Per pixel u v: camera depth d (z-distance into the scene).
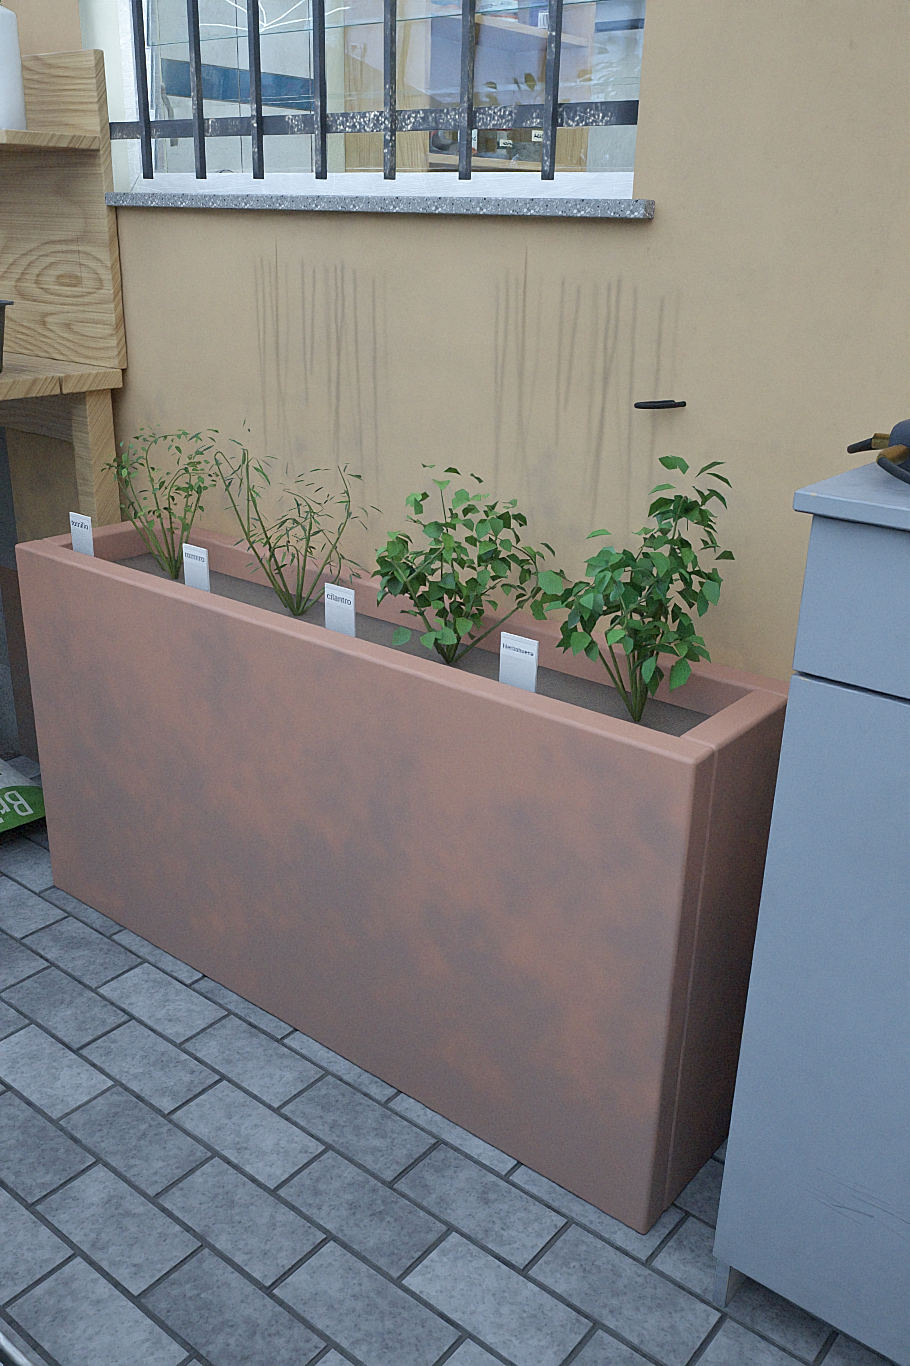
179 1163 1.473
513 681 1.358
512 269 1.454
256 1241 1.363
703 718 1.382
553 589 1.283
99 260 1.912
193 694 1.650
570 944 1.328
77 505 2.177
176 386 1.911
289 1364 1.220
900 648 0.951
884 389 1.213
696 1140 1.438
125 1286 1.304
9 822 2.126
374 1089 1.605
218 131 1.728
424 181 1.586
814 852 1.050
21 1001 1.764
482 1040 1.465
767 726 1.284
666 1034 1.279
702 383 1.337
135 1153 1.486
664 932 1.239
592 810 1.256
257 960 1.727
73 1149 1.489
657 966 1.257
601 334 1.401
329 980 1.630
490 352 1.508
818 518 0.965
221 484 1.907
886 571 0.941
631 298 1.364
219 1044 1.683
